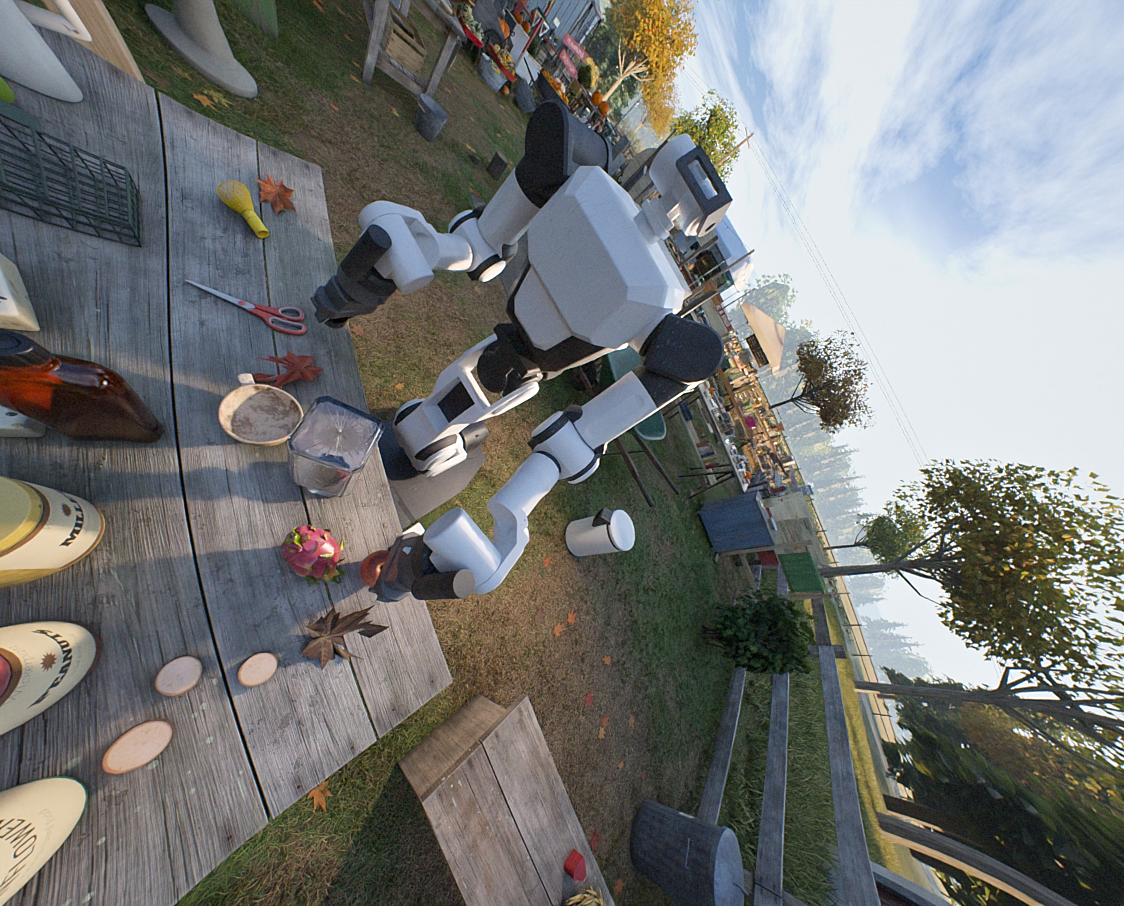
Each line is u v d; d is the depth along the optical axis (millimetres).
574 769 1351
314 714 381
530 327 506
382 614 498
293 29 1588
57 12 646
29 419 262
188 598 328
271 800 313
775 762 1897
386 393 1352
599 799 1373
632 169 3780
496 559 381
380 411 1295
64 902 222
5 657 192
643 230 387
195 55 1068
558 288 434
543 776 840
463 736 934
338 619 436
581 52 5672
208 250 456
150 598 302
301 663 393
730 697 2619
